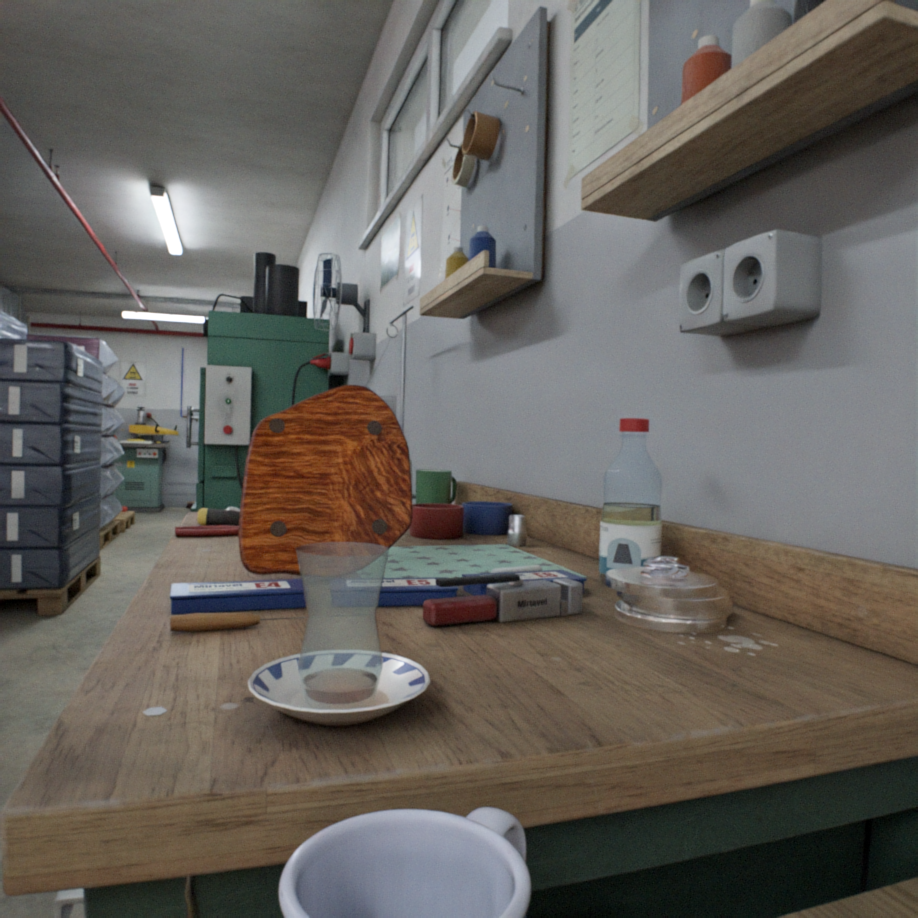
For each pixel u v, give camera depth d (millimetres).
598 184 779
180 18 2619
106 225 5323
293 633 552
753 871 465
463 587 735
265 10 2568
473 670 475
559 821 353
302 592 635
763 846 466
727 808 402
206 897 311
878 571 534
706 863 452
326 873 252
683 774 375
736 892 461
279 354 3257
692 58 648
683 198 767
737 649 539
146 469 9106
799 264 612
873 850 491
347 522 778
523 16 1308
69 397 3943
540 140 1169
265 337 3235
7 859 273
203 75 3055
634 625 603
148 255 6218
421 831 269
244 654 494
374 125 2906
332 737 360
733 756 385
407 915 269
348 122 3506
